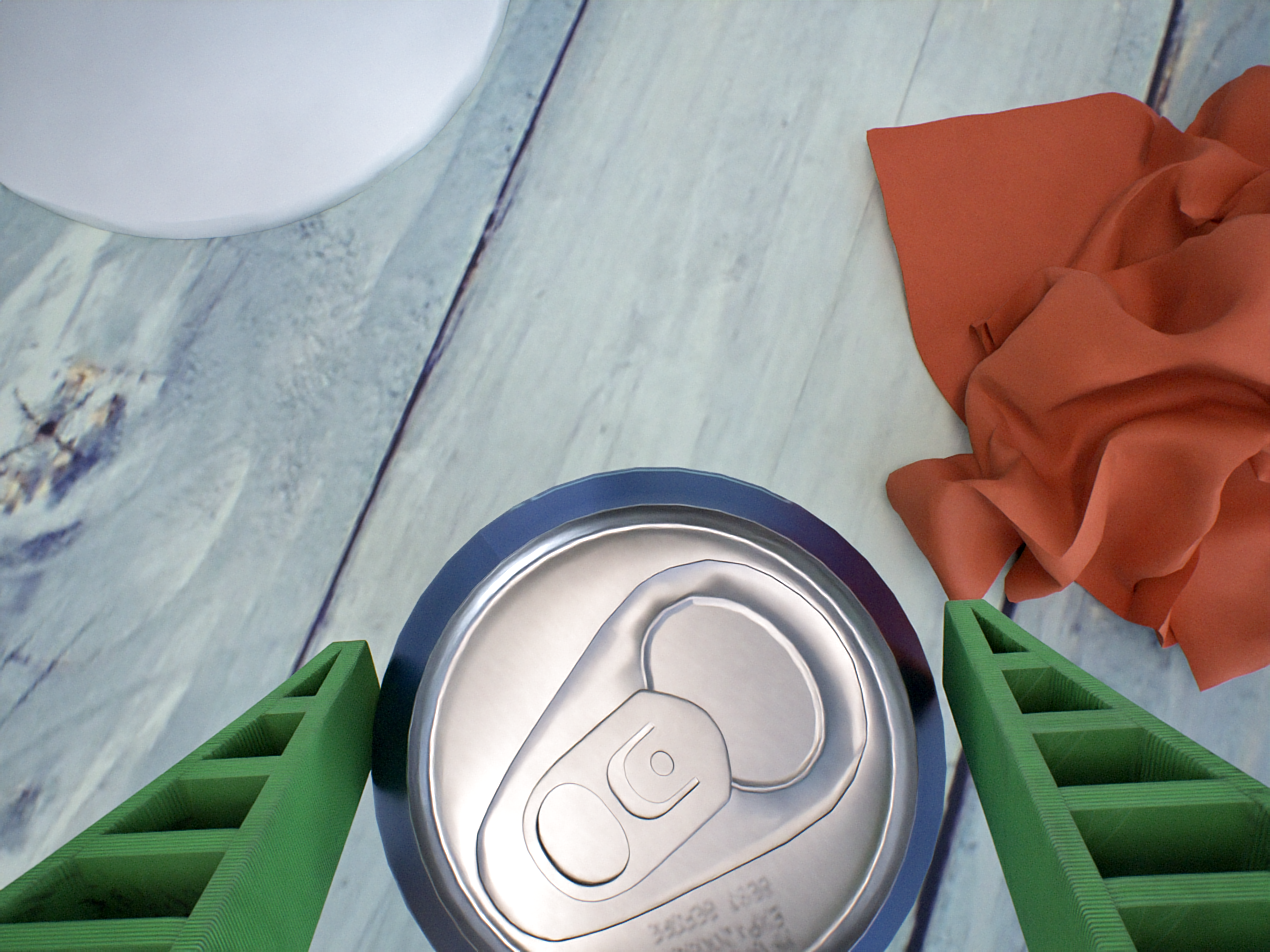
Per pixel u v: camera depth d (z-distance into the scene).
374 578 0.221
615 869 0.096
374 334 0.234
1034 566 0.206
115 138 0.234
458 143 0.244
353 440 0.228
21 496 0.225
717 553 0.103
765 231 0.240
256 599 0.220
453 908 0.094
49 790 0.211
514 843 0.097
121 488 0.225
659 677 0.100
